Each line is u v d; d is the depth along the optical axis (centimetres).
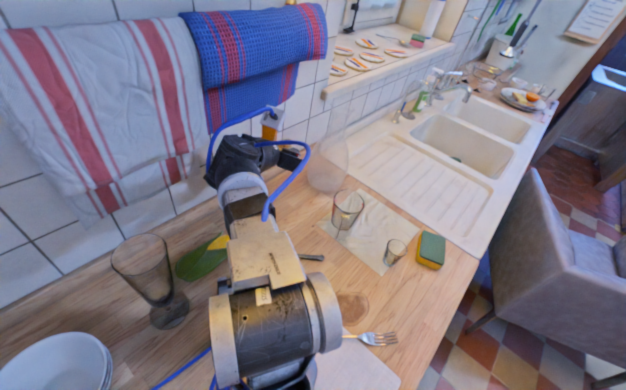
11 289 46.9
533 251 122.7
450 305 66.3
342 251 72.3
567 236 118.3
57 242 48.3
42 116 29.9
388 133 119.8
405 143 117.4
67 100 30.6
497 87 181.0
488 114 160.7
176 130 43.0
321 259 68.7
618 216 256.0
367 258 71.9
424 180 101.7
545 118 154.6
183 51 37.7
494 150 131.9
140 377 47.7
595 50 199.3
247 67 45.4
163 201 60.8
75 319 52.2
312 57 54.7
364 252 73.1
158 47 35.4
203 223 71.7
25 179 39.9
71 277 53.2
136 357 49.6
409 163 107.8
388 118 127.8
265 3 52.7
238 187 32.0
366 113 115.1
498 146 130.1
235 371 18.3
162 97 38.6
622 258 141.9
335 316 20.6
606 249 152.3
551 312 117.4
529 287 116.6
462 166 109.3
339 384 51.1
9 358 46.7
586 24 195.6
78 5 34.0
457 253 77.9
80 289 56.0
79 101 31.5
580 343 123.1
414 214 86.0
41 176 41.0
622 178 264.0
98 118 34.1
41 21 32.4
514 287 125.9
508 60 196.3
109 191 46.9
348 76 91.8
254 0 50.7
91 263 55.5
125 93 34.8
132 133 38.6
